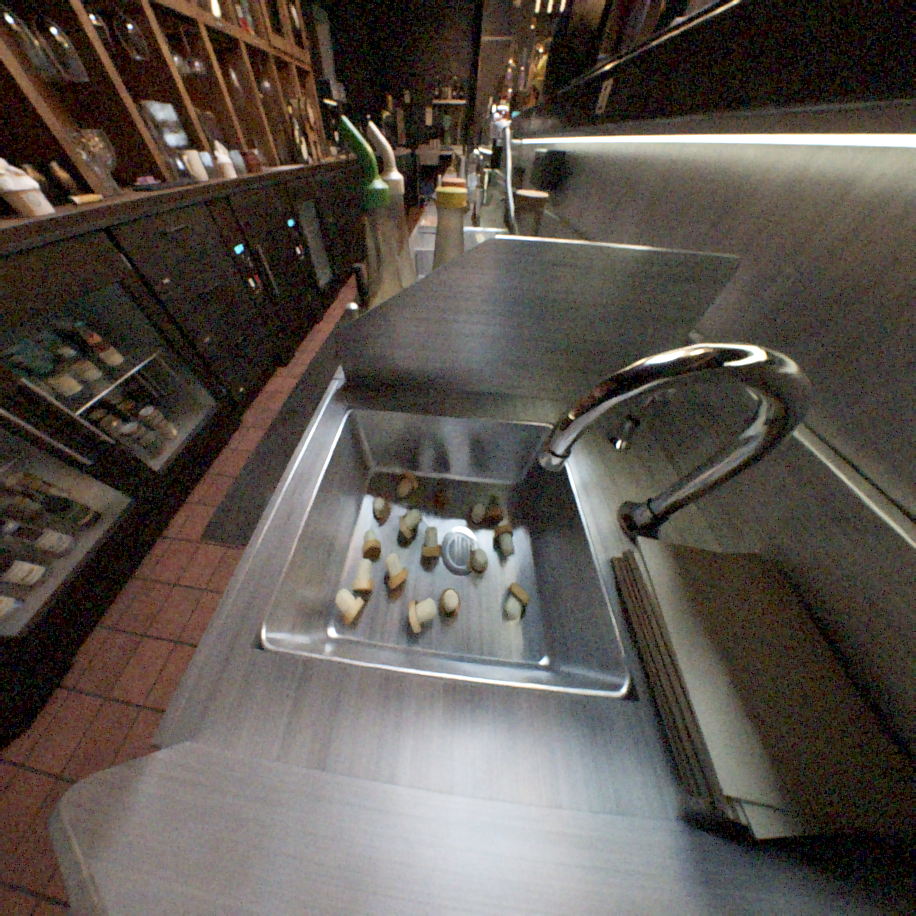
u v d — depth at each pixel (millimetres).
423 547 316
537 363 306
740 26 148
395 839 95
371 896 71
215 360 1161
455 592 297
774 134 142
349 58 3207
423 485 400
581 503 246
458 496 389
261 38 1477
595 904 76
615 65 280
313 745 144
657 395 232
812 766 115
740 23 148
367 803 115
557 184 627
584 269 228
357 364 335
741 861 99
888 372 142
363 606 296
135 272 842
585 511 240
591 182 504
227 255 1182
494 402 336
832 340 166
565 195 628
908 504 133
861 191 154
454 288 253
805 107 119
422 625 279
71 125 898
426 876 80
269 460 1222
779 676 137
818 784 111
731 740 121
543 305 256
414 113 4932
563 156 589
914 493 131
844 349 160
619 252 215
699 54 176
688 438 256
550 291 245
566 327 270
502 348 297
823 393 170
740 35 148
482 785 135
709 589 165
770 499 184
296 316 1776
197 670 163
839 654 144
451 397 341
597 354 289
